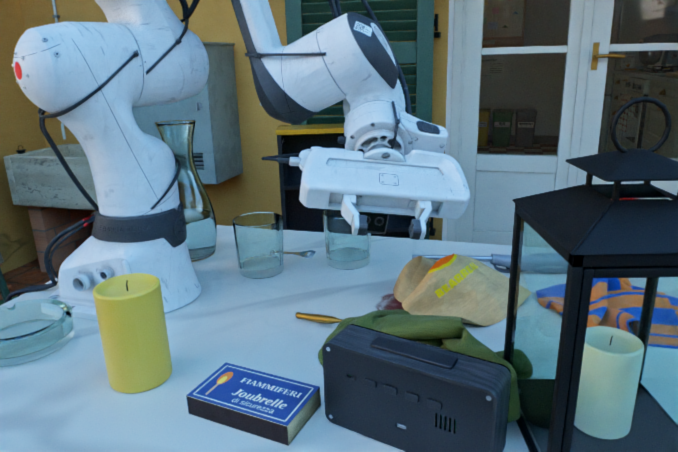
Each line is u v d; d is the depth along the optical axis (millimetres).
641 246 355
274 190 2765
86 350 647
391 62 674
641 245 356
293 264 904
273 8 2486
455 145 2643
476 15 2452
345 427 494
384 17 2228
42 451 476
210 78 2418
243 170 2786
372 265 888
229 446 477
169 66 693
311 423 505
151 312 547
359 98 695
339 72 659
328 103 702
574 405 392
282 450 470
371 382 460
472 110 2582
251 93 2645
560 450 403
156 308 553
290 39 2270
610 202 386
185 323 708
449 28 2322
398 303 746
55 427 508
